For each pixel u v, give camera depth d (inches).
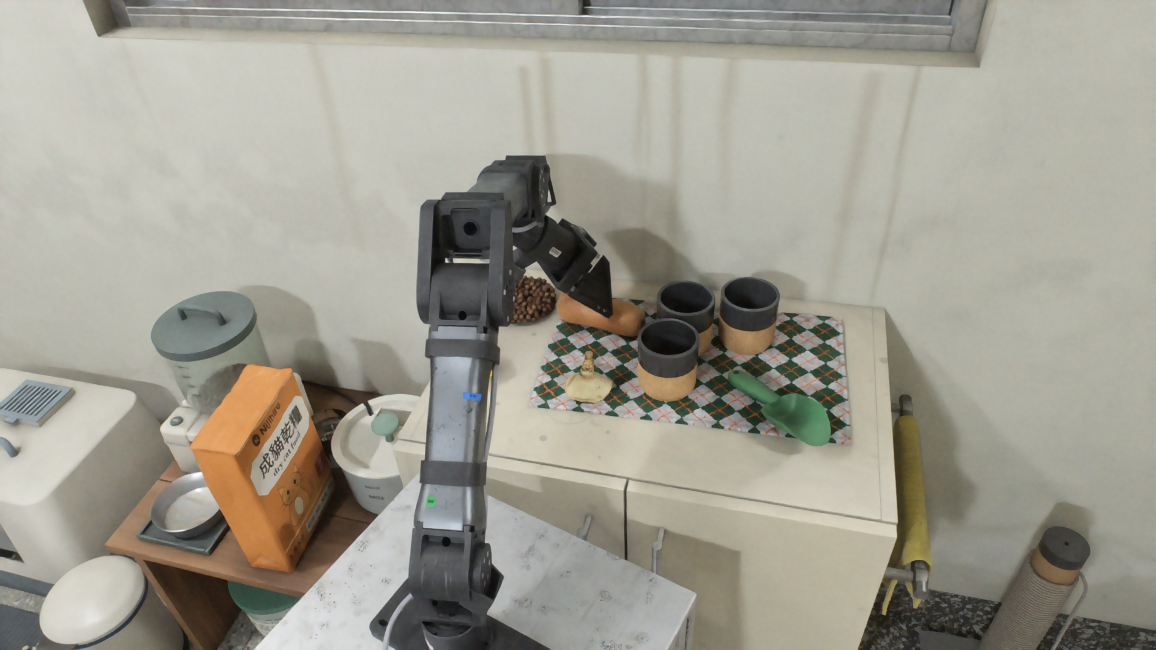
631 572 33.98
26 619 68.76
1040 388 47.20
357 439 54.91
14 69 53.45
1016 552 56.33
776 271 47.14
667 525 38.24
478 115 46.00
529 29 43.90
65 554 62.85
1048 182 39.50
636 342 45.34
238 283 60.91
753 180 43.86
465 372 29.66
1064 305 43.43
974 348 46.72
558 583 33.80
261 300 61.42
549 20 43.27
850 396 41.12
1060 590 47.00
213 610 64.57
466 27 44.83
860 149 41.11
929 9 39.44
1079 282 42.35
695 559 39.34
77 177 58.41
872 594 37.32
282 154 51.77
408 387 63.16
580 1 42.93
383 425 53.38
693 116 42.47
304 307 60.56
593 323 45.47
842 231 44.32
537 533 35.88
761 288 43.90
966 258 43.29
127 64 50.58
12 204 62.39
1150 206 38.85
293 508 50.71
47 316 70.79
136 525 55.50
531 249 41.78
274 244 57.18
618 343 45.38
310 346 63.29
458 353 29.57
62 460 63.09
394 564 35.08
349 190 52.14
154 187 56.87
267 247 57.57
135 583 59.21
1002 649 52.32
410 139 48.32
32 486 61.11
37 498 60.15
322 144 50.37
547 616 32.63
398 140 48.61
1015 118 38.04
